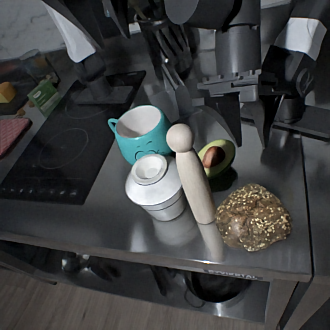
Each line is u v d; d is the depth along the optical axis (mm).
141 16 642
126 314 1201
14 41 975
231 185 474
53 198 577
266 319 773
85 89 848
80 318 1245
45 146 720
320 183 427
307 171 449
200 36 783
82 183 582
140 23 659
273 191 443
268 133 364
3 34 964
